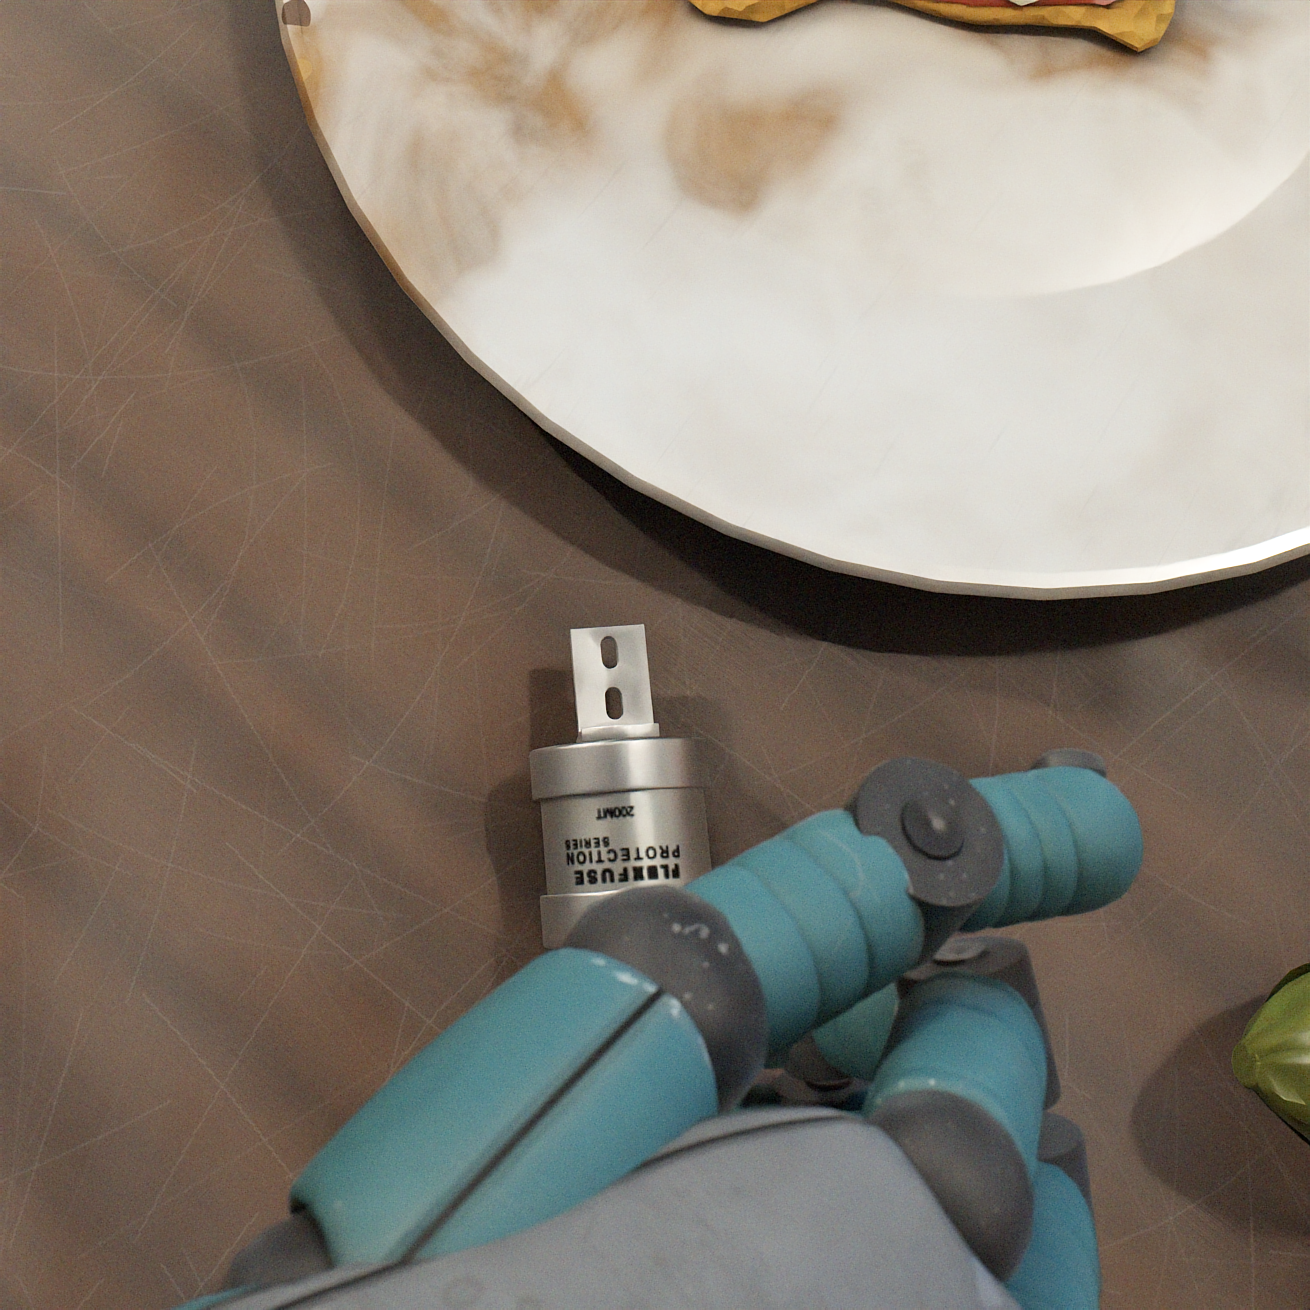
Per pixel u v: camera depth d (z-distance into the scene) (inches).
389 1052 12.47
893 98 14.54
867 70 14.63
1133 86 14.53
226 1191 12.20
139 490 13.90
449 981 12.62
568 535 13.70
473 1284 5.27
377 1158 5.65
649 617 13.47
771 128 14.48
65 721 13.31
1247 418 13.22
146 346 14.31
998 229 14.13
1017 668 13.27
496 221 13.87
